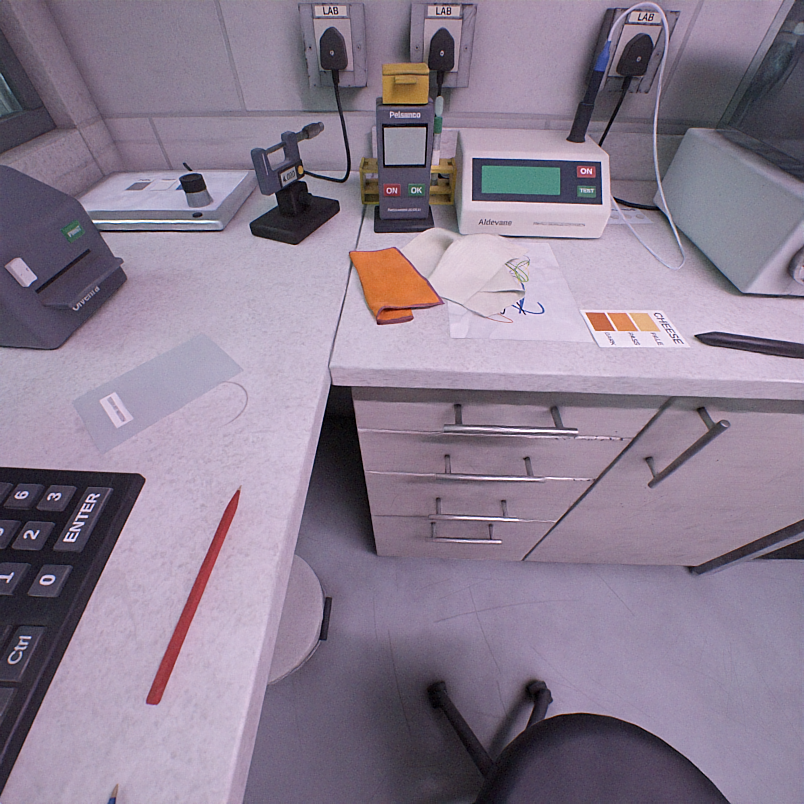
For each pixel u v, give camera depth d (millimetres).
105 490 280
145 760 194
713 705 888
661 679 925
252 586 252
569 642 981
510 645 977
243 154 750
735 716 873
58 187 621
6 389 369
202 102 681
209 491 298
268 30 600
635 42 544
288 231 543
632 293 479
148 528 277
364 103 676
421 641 984
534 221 550
